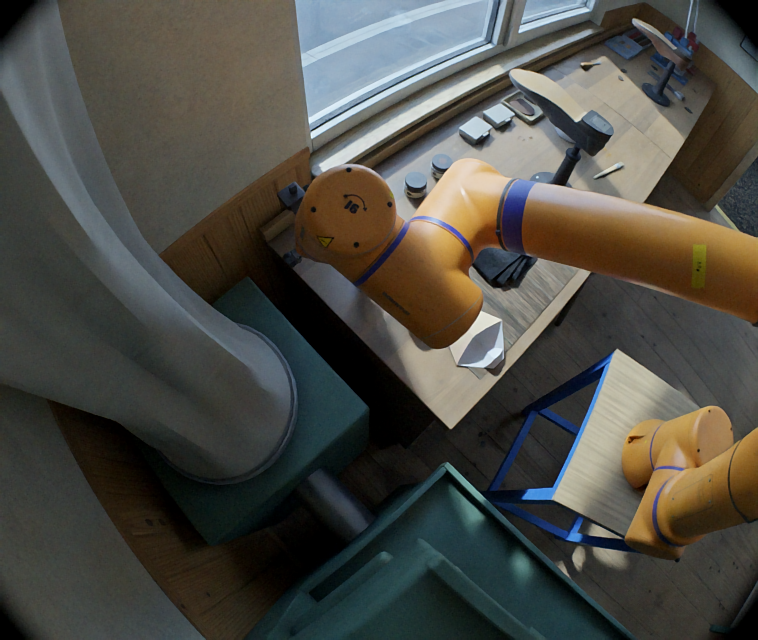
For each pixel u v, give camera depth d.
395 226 0.491
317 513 1.019
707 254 0.347
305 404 0.925
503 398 1.807
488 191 0.519
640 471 0.870
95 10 0.332
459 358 0.910
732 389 1.813
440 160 1.070
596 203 0.437
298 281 1.083
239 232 0.975
